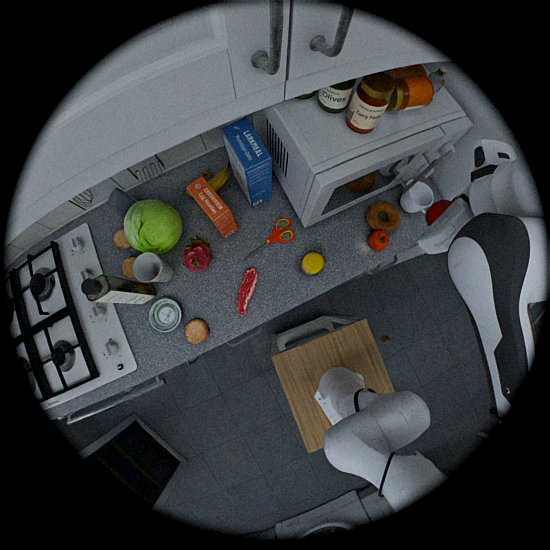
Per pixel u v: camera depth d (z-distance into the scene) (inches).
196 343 25.79
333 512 49.01
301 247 28.51
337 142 19.09
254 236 28.66
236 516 52.90
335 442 18.41
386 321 62.40
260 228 28.84
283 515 53.21
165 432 56.67
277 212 29.22
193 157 30.21
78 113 7.67
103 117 8.47
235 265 28.02
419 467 14.05
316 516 49.91
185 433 56.78
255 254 28.28
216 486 54.47
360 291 63.65
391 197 29.82
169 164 29.40
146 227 23.16
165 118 10.12
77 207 27.49
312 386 32.58
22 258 27.73
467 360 60.75
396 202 29.72
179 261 28.00
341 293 63.49
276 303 27.35
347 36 9.78
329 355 33.32
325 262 28.25
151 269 26.56
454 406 58.57
